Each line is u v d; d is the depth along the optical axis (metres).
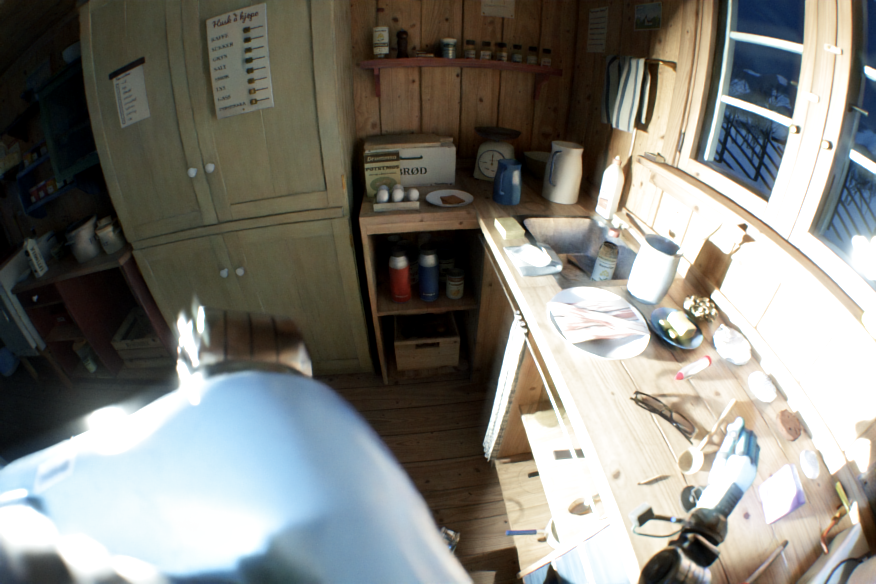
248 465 0.101
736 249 0.650
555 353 0.623
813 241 0.411
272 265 1.207
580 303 0.707
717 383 0.545
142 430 0.104
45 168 0.940
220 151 0.897
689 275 0.822
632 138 0.994
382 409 1.535
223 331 0.208
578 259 1.180
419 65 1.100
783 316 0.514
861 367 0.289
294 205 1.069
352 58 1.144
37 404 1.186
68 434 1.118
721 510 0.260
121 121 0.707
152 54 0.608
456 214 1.119
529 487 1.145
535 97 1.323
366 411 1.523
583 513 0.733
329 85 0.839
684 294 0.783
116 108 0.671
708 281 0.749
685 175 0.765
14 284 0.894
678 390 0.541
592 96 1.173
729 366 0.578
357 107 1.290
